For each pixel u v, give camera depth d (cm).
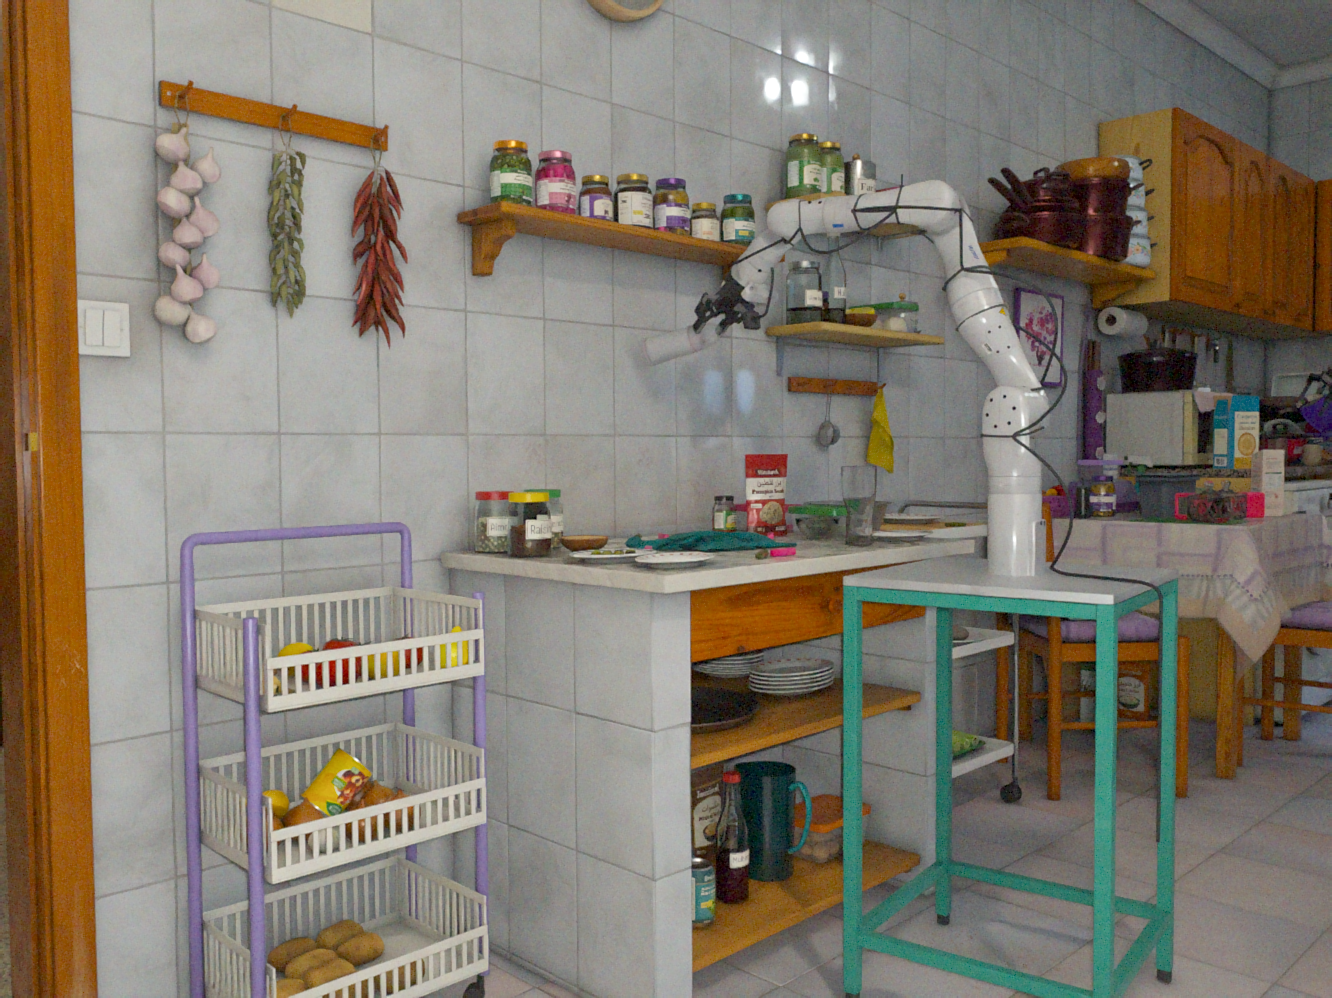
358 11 209.9
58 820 175.8
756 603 204.0
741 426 288.8
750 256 231.0
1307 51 531.7
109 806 182.4
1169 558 337.1
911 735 248.1
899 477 340.1
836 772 263.0
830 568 210.8
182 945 191.3
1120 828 290.1
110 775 182.3
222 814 180.3
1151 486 365.1
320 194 205.5
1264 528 332.8
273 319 199.8
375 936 199.6
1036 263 377.4
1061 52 406.2
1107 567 207.8
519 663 211.5
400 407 218.3
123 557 182.9
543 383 243.0
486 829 198.4
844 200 218.5
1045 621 320.2
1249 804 308.8
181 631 184.1
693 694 241.4
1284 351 562.4
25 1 169.7
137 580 184.6
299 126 200.5
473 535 231.1
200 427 191.2
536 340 241.3
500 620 215.3
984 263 205.7
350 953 195.0
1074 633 313.2
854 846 196.8
